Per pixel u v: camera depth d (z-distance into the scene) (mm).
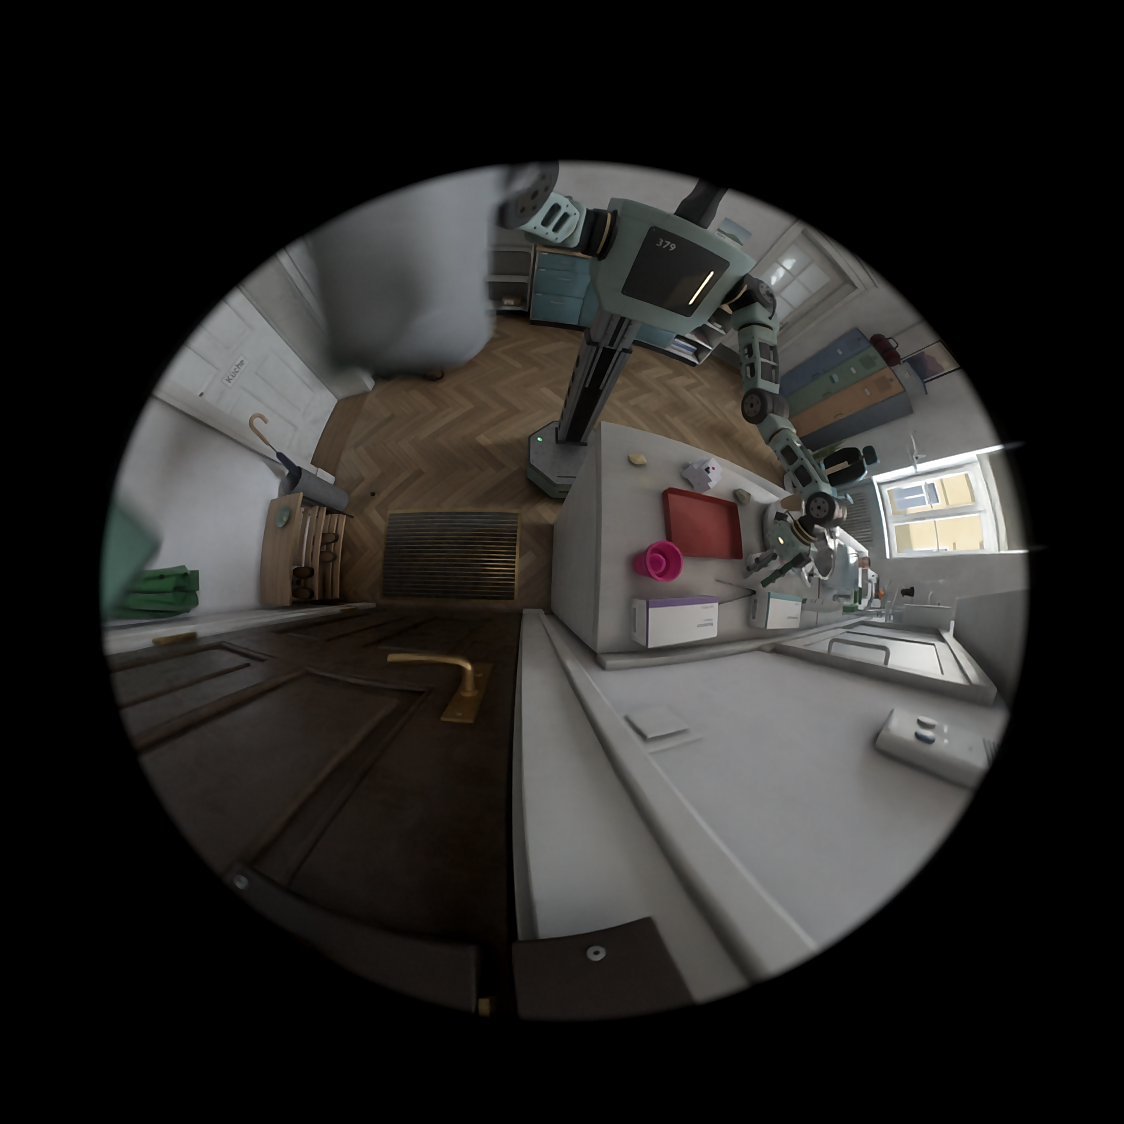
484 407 1231
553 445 1074
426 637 612
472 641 609
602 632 480
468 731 206
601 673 409
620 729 191
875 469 934
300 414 679
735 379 1704
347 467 1064
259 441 370
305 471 662
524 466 1305
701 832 66
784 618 516
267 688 156
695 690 314
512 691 320
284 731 105
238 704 96
